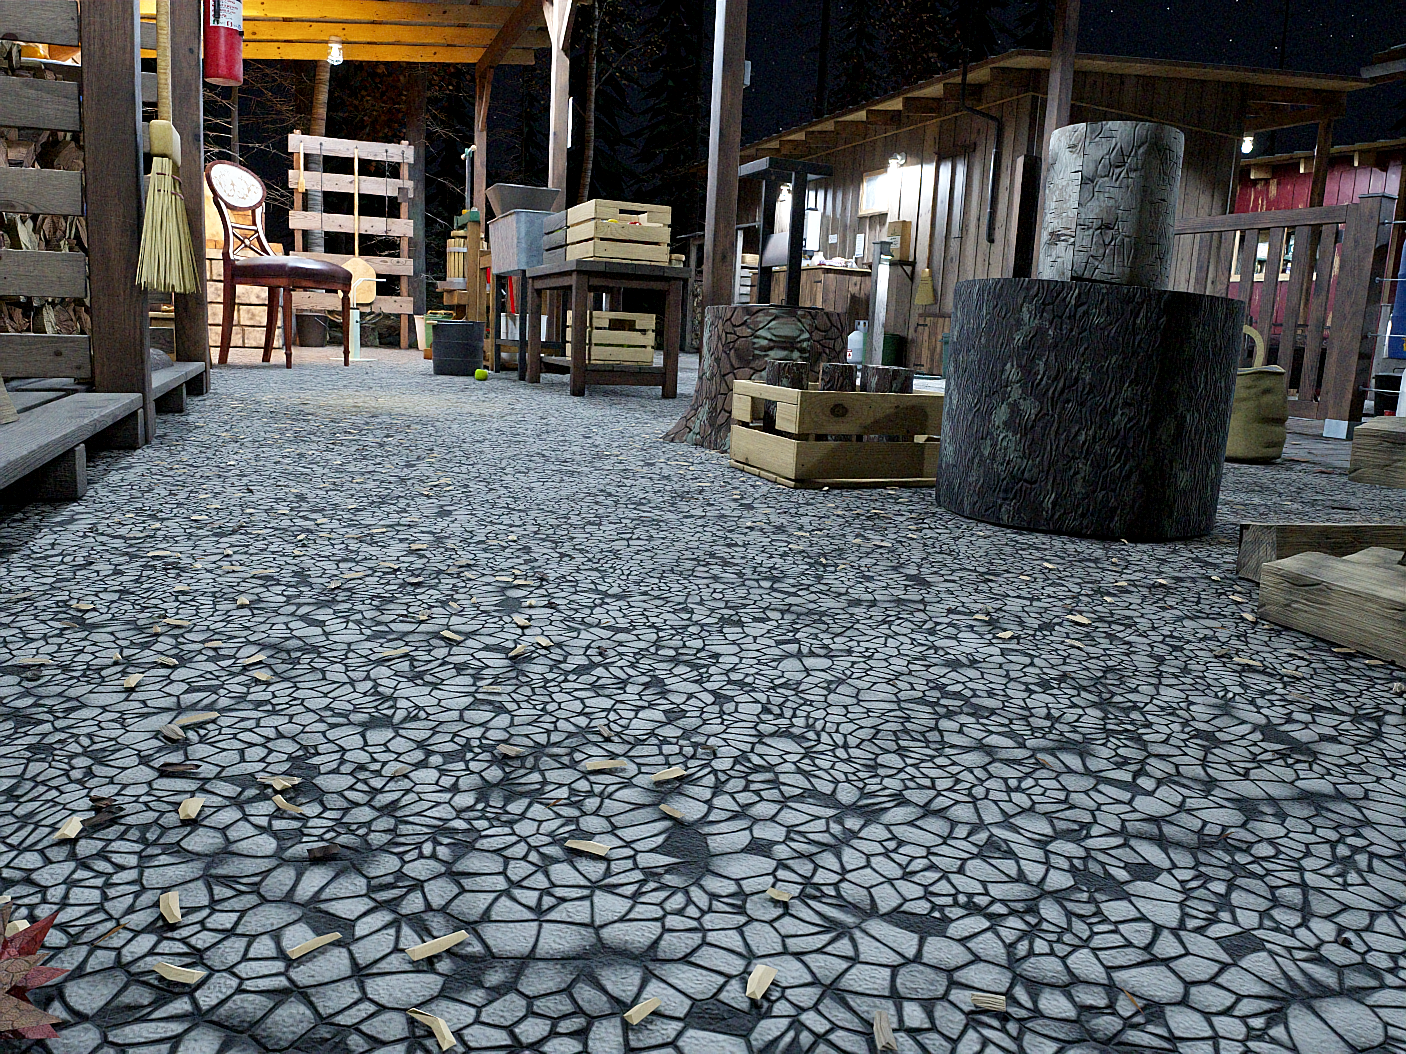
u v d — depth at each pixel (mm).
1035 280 1346
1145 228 1371
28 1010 317
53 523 1124
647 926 423
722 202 3508
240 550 1047
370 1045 341
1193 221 4381
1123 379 1317
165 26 1708
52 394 1670
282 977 373
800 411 1646
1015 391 1383
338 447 1907
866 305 9363
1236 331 1377
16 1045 325
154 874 436
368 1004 362
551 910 431
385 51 7751
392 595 909
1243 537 1162
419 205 9284
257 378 3783
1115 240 1375
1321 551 1122
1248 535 1155
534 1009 366
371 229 7918
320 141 7633
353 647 760
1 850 444
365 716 630
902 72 16461
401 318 8171
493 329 5173
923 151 8529
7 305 1960
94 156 1680
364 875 448
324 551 1063
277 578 944
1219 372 1362
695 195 13394
